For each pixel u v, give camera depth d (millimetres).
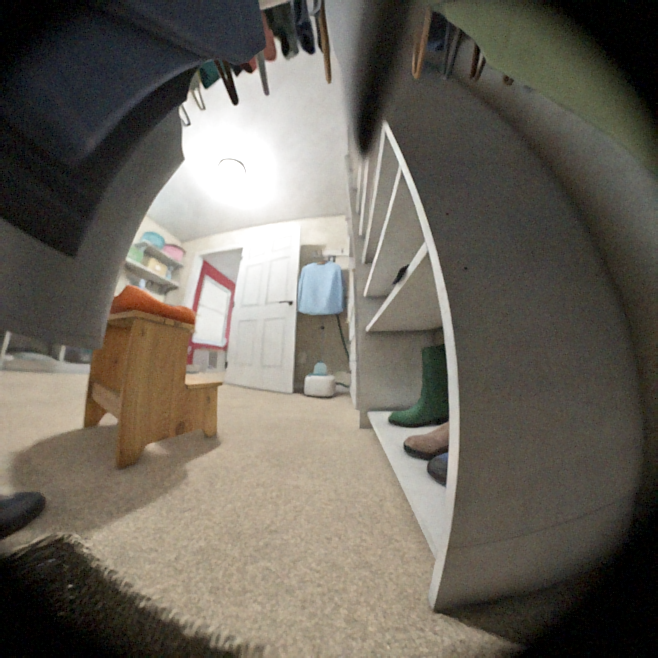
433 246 212
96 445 358
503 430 139
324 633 80
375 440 651
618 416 94
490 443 139
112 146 89
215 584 126
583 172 143
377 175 481
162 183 205
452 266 197
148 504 234
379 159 430
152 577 110
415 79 367
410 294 392
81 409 548
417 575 137
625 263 113
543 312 157
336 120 1228
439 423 547
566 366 134
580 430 110
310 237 2398
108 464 304
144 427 392
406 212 382
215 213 2355
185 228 2612
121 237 160
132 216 168
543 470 112
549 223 180
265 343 1901
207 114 1117
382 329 833
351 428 800
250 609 102
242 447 566
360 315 937
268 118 1214
